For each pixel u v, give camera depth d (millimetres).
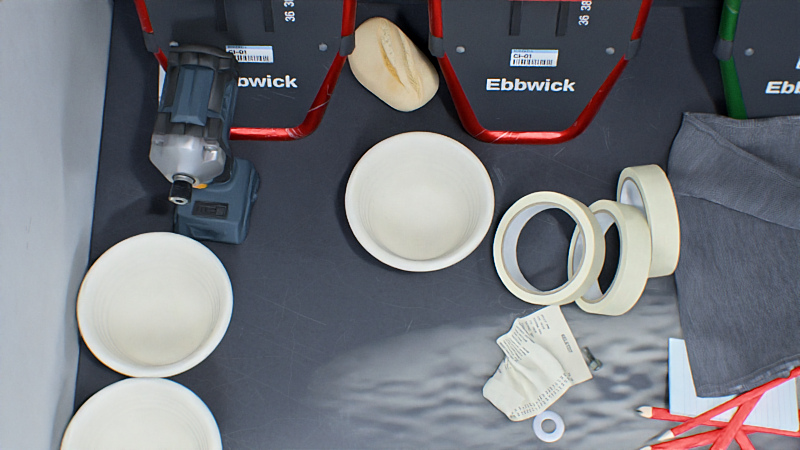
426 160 1277
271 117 1307
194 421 1179
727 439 1185
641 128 1335
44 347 1136
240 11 1198
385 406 1235
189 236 1277
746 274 1268
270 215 1301
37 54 1103
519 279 1261
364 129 1334
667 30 1374
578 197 1309
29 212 1084
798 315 1234
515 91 1274
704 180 1293
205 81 1132
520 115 1300
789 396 1222
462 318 1265
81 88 1255
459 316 1266
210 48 1145
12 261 1038
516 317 1266
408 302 1270
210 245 1290
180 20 1207
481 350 1254
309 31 1216
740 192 1280
